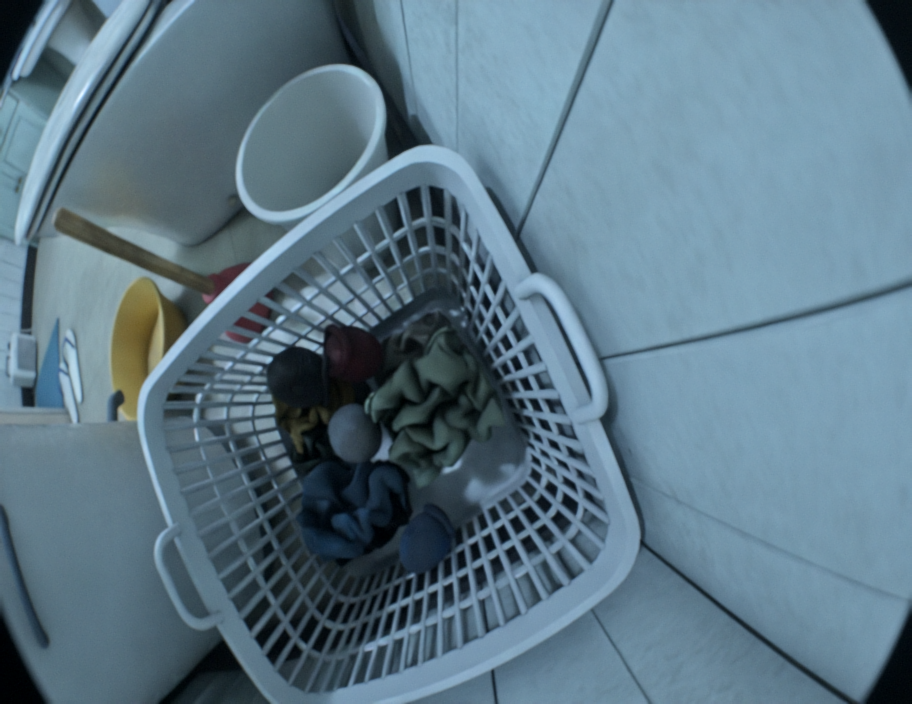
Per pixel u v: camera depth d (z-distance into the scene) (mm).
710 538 138
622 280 149
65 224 119
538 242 228
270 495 385
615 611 209
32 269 542
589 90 102
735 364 91
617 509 217
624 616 197
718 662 99
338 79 311
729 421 102
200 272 537
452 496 500
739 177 60
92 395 516
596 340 208
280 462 507
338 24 365
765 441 81
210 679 327
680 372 129
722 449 112
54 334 525
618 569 205
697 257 93
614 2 64
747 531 100
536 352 370
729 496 112
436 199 428
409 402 361
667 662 130
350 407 374
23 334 459
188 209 429
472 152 261
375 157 295
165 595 194
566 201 165
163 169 310
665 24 54
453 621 331
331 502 353
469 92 202
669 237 103
